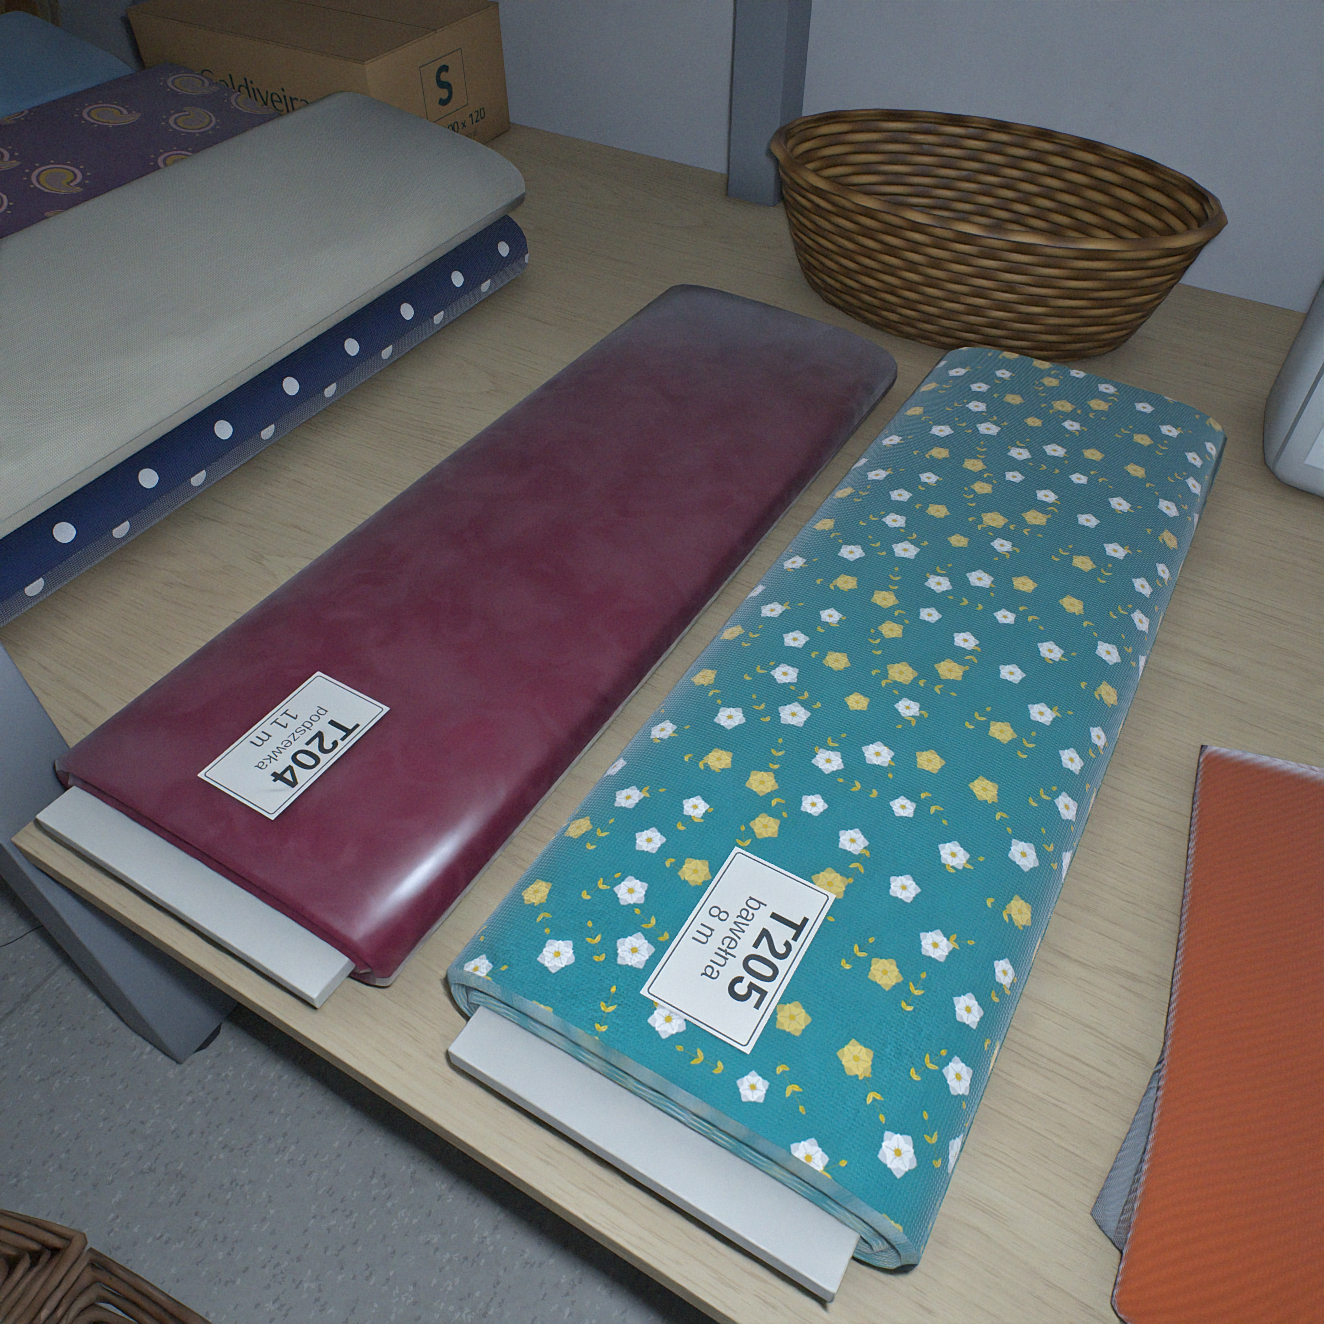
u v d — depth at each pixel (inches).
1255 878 18.64
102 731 19.33
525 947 15.93
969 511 23.52
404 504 24.14
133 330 24.72
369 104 33.56
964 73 37.55
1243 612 24.55
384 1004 17.90
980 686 19.75
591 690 20.61
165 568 25.46
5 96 36.36
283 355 26.92
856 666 20.05
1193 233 28.32
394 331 30.62
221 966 18.36
